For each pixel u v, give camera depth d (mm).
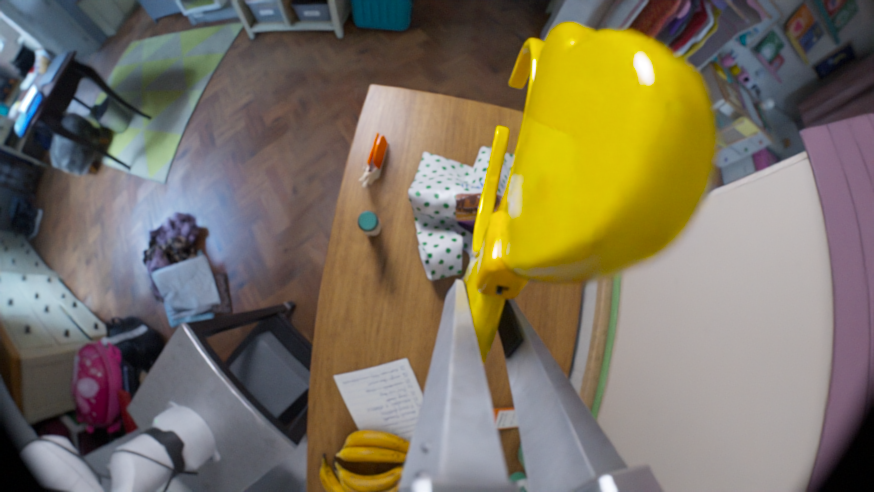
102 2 1142
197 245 1092
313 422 369
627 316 400
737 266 196
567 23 57
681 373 227
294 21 1478
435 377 68
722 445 102
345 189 523
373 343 440
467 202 448
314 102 1403
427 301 474
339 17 1418
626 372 342
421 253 476
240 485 269
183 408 312
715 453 103
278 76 1442
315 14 1423
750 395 106
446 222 519
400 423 387
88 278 836
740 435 89
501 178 506
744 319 160
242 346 804
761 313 138
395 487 299
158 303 941
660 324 311
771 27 656
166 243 981
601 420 339
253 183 1233
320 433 362
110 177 1094
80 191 999
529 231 52
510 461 367
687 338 244
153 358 741
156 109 1292
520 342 92
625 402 308
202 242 1102
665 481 138
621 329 403
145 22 1606
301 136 1335
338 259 482
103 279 875
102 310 805
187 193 1166
